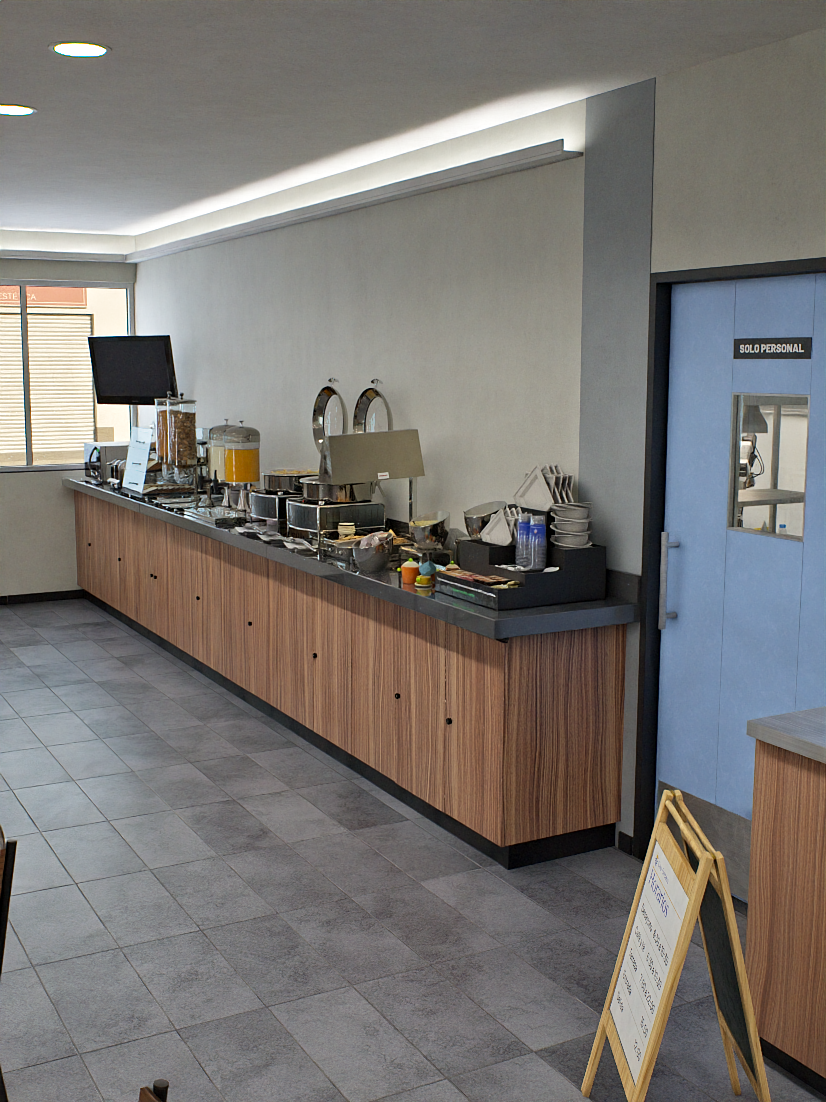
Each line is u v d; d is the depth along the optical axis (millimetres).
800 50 3644
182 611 7384
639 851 4575
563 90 4423
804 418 7219
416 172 5669
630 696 4562
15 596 9391
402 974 3704
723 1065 3217
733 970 2704
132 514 8164
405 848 4676
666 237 4219
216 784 5385
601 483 4622
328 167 6186
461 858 4582
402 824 4920
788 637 3928
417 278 5728
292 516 5939
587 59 3968
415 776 4944
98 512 8915
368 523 5896
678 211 4157
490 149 5124
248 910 4137
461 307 5409
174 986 3625
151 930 3986
